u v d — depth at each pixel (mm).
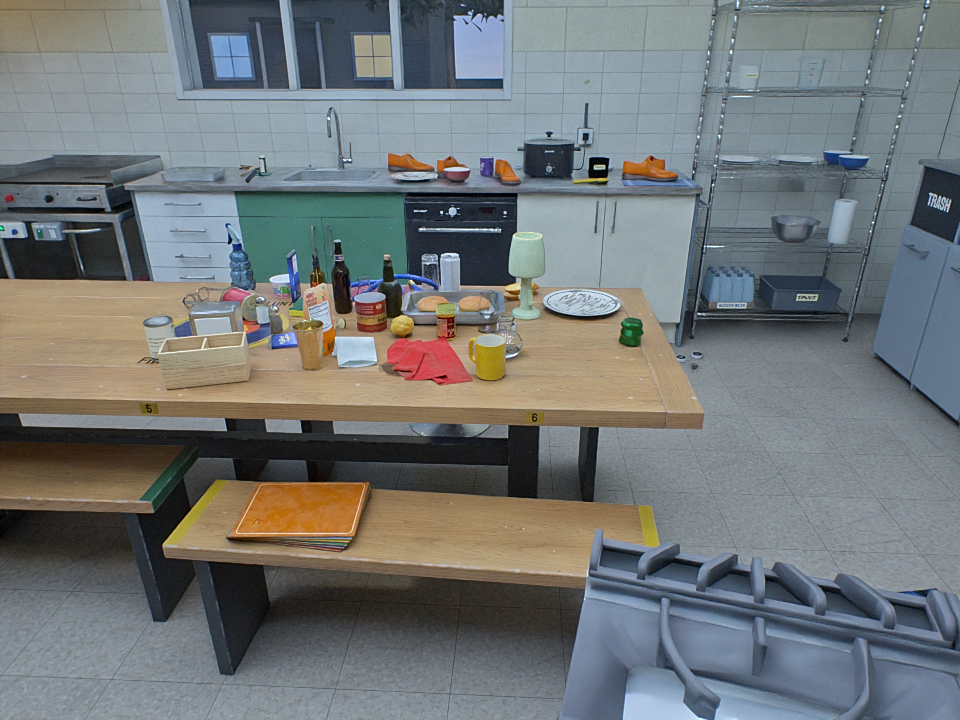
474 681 1755
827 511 2406
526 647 1855
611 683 722
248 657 1828
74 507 1761
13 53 3875
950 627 713
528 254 1995
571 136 3900
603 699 699
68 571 2139
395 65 3868
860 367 3519
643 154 3920
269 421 3016
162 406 1613
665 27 3638
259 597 1916
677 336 3766
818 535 2286
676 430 2931
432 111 3883
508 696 1714
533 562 1526
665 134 3868
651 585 795
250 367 1760
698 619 795
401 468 2666
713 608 782
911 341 3258
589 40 3684
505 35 3684
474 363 1793
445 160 3749
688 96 3776
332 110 3704
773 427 2952
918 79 3680
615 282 3632
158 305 2223
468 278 3655
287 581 2093
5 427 2233
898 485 2551
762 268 4168
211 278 3703
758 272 4181
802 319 3801
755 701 737
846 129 3805
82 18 3777
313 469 2460
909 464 2682
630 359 1813
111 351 1875
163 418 3045
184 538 1608
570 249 3569
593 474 2403
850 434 2896
